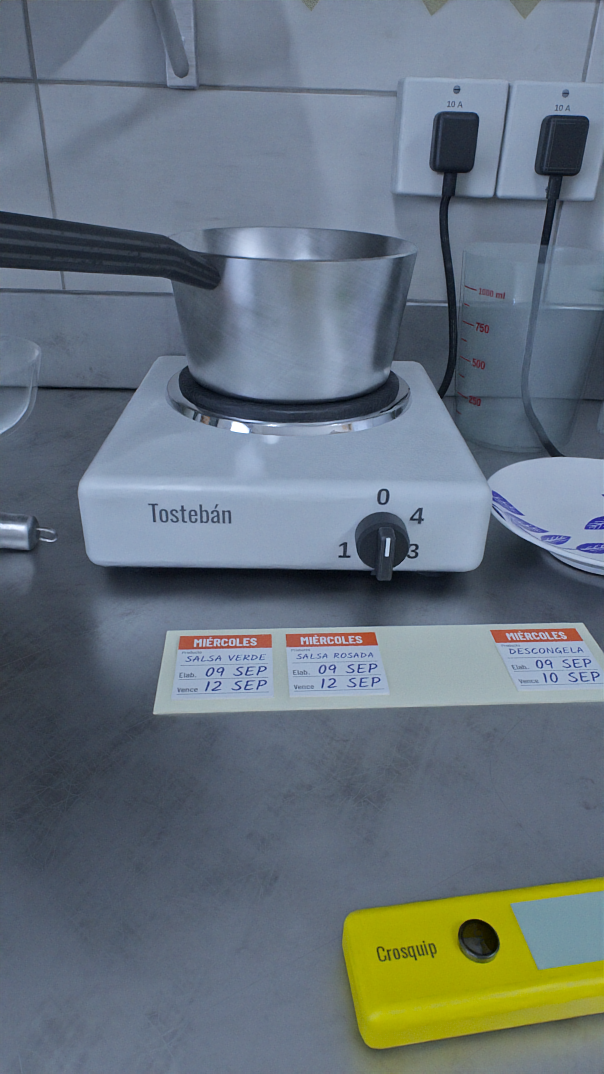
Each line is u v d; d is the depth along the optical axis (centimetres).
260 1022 20.2
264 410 43.0
